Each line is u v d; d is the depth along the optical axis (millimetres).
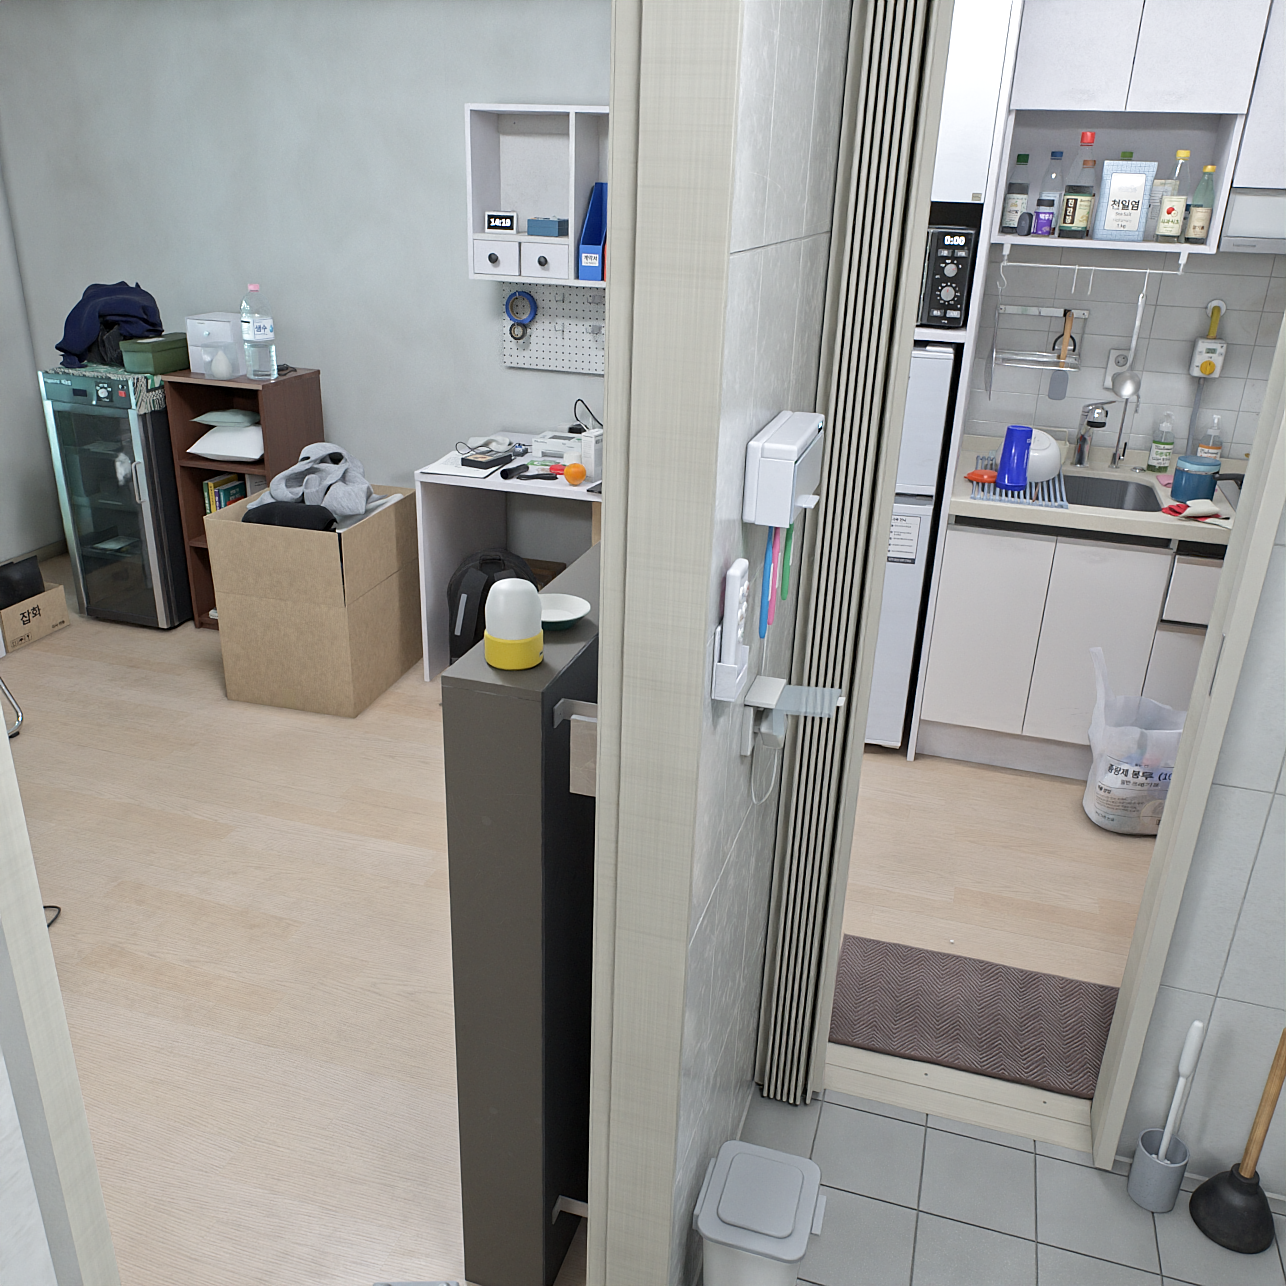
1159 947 1888
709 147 1007
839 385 1709
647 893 1323
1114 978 2592
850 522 1780
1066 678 3295
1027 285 3568
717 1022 1687
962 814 3246
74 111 4319
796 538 1753
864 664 1866
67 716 3618
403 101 3936
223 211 4287
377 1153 2062
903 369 1679
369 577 3649
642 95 1007
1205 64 2952
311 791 3239
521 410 4224
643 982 1374
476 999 1600
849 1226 1952
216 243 4344
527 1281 1788
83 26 4183
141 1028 2336
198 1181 1992
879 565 1798
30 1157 352
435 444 4380
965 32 2787
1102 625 3209
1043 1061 2330
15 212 4557
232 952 2570
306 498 3587
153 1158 2034
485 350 4180
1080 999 2513
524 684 1397
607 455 1146
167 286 4475
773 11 1095
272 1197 1966
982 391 3722
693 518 1138
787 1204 1658
